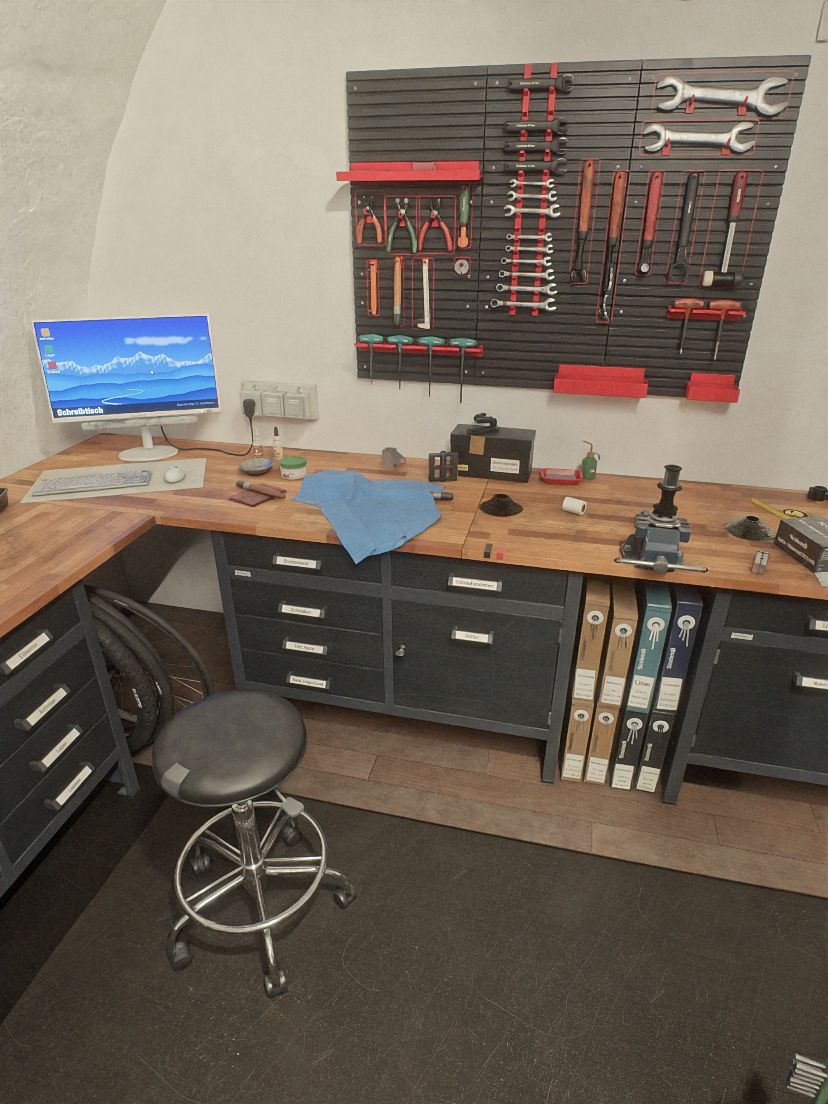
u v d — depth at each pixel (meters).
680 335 2.031
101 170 2.218
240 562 2.021
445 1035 1.473
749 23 1.678
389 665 2.068
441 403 2.342
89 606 1.888
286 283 2.273
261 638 2.144
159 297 2.405
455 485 2.190
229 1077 1.397
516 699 2.013
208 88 2.047
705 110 1.767
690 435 2.191
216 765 1.356
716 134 1.766
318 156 2.064
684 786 2.124
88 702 1.820
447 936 1.678
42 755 1.668
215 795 1.310
